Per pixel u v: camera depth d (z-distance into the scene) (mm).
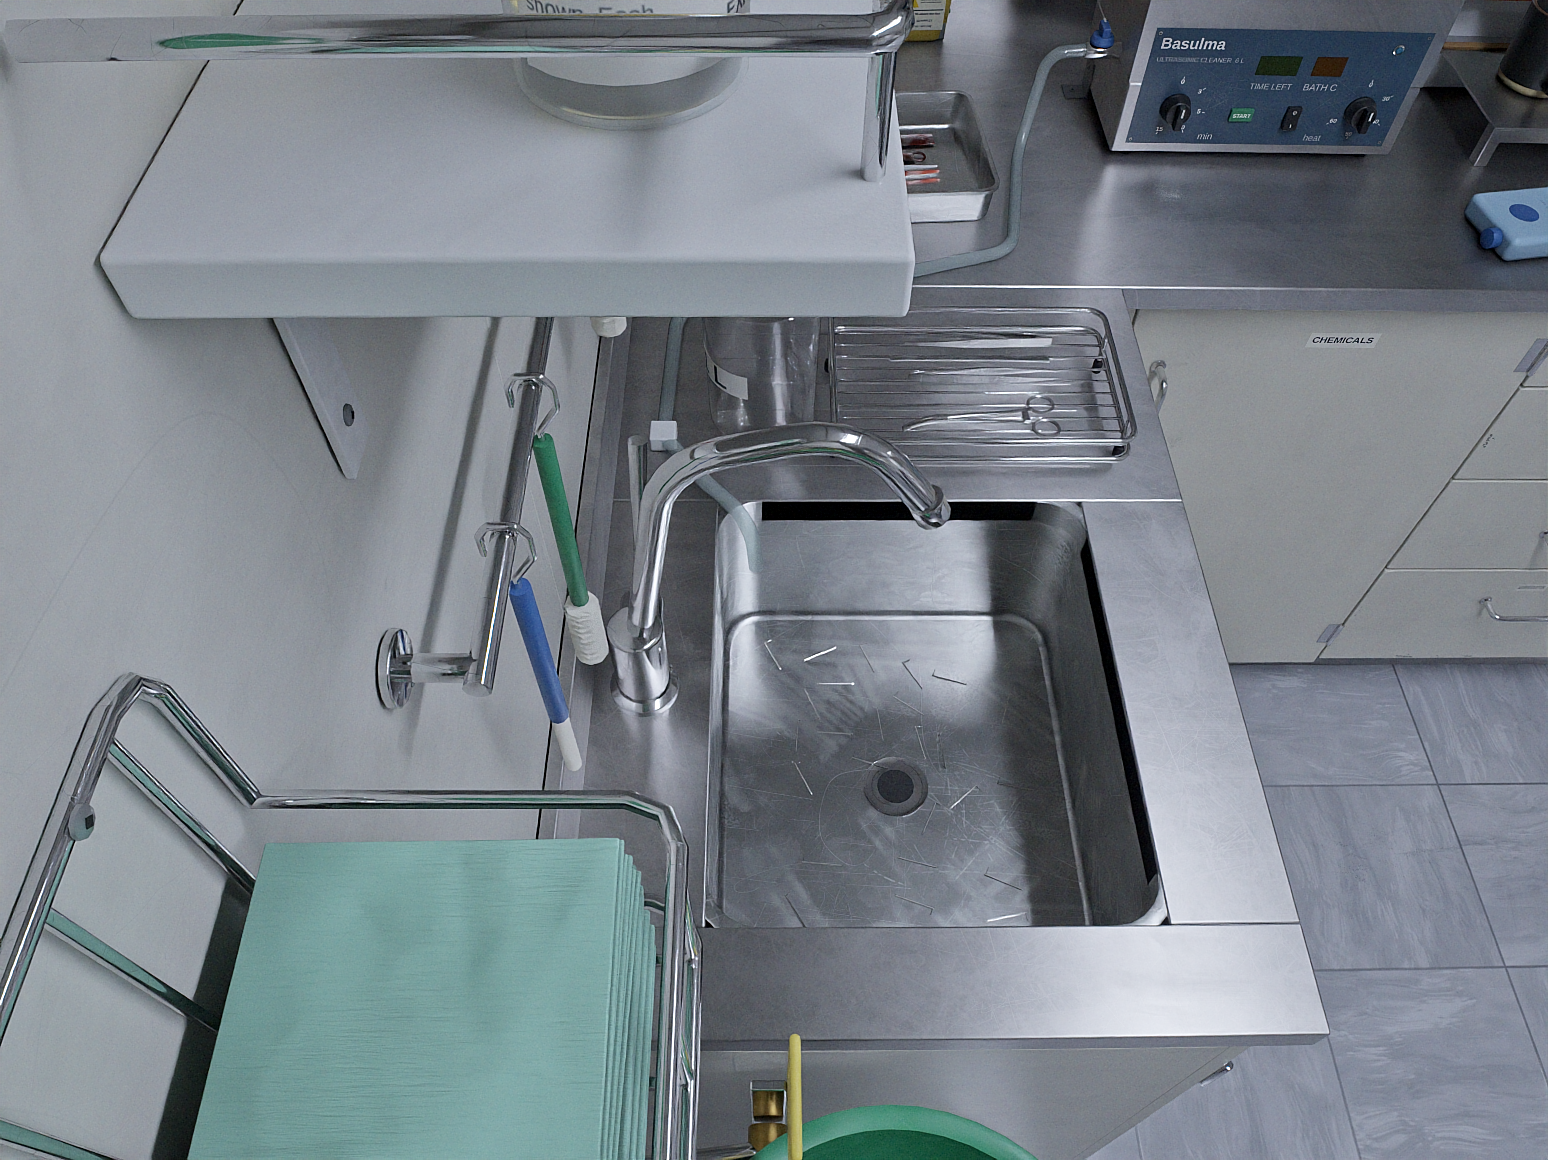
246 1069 263
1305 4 1136
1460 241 1206
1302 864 1750
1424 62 1186
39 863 219
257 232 245
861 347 1098
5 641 215
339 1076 262
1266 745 1873
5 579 215
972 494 988
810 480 996
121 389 254
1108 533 963
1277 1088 1556
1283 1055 1582
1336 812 1802
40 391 225
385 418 434
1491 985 1640
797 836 990
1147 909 789
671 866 298
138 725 261
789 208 251
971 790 1017
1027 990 736
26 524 221
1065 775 1024
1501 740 1881
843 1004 731
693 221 248
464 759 548
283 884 290
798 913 949
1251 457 1425
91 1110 241
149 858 266
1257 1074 1567
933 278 1160
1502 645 1798
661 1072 268
